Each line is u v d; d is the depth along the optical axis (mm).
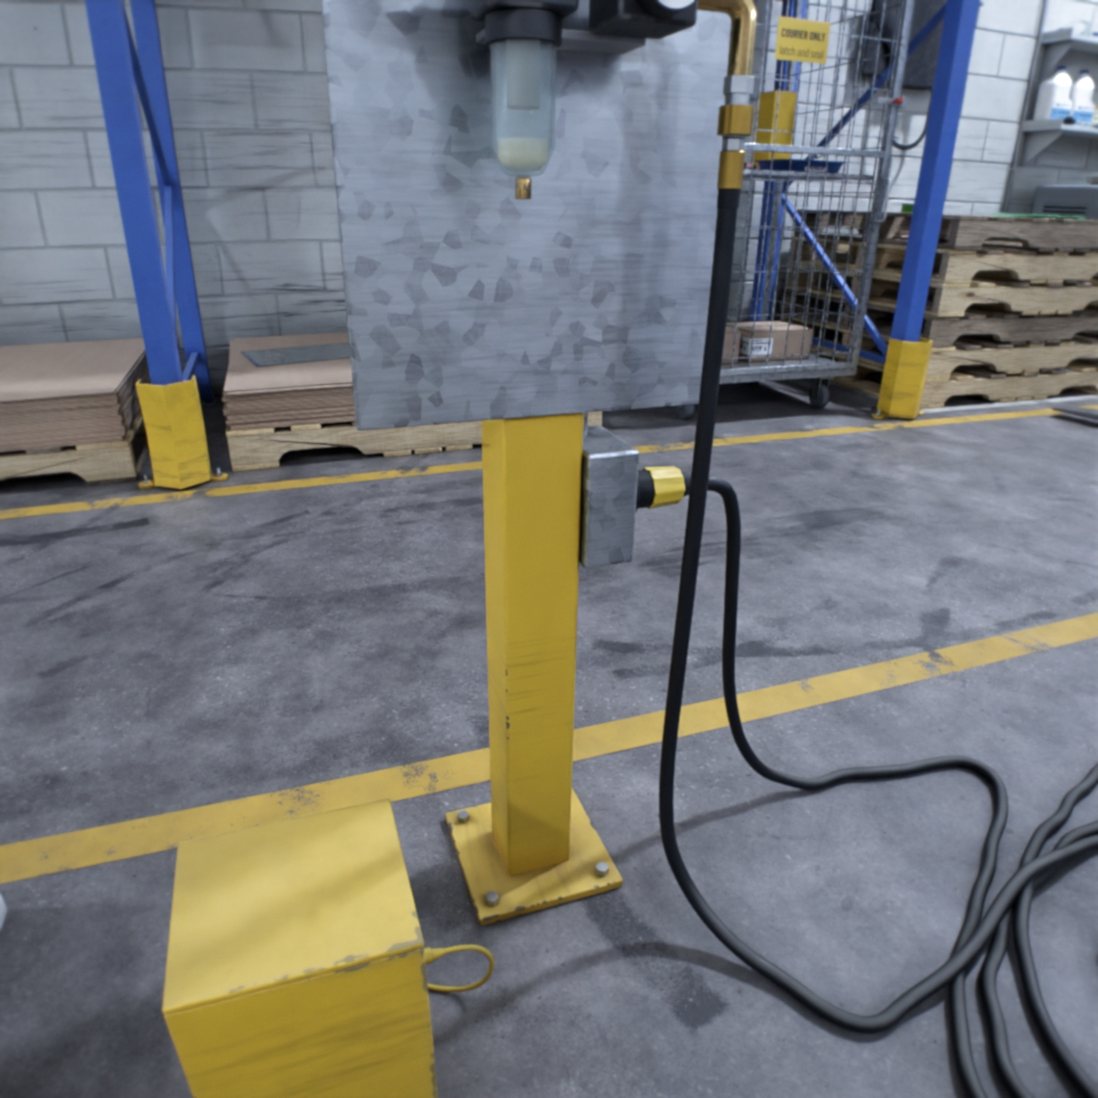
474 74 566
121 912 877
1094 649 1427
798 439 2694
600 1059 732
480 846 967
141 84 2253
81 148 2720
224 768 1110
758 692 1298
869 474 2354
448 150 581
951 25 2483
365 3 525
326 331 3261
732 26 545
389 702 1264
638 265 667
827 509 2080
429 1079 621
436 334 634
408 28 540
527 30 482
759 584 1667
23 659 1363
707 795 1071
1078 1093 694
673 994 796
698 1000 790
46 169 2709
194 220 2935
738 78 554
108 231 2852
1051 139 3875
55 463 2140
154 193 2858
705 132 640
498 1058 733
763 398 3253
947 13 2490
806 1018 770
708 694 1293
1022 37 3779
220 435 2677
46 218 2769
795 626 1503
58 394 2096
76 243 2832
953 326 3012
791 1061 730
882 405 2993
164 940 845
